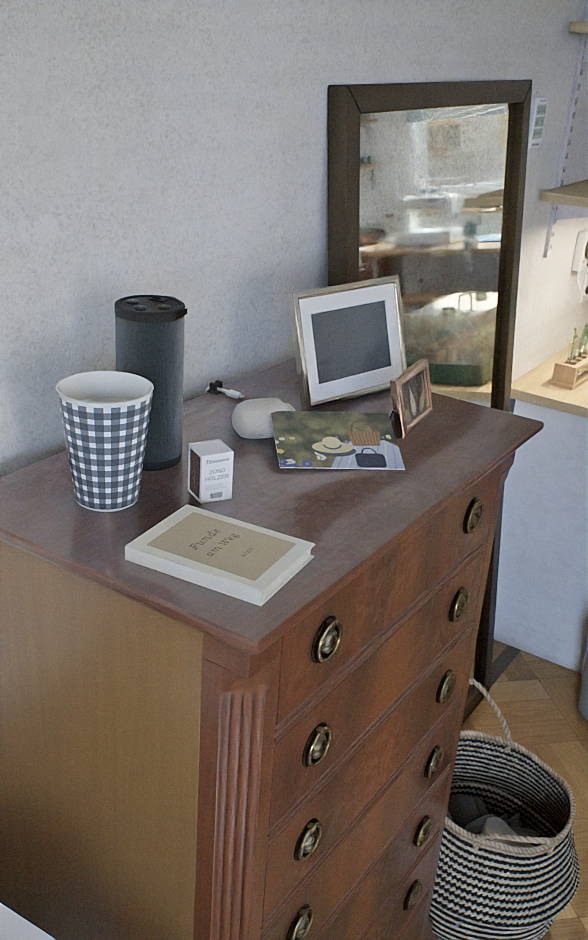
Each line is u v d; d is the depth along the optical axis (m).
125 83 1.138
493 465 1.196
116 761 1.026
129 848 1.066
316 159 1.516
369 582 1.039
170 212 1.268
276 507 1.045
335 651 0.996
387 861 1.386
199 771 0.953
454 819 2.041
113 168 1.161
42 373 1.160
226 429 1.234
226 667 0.882
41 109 1.048
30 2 0.997
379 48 1.576
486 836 1.697
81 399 1.023
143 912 1.091
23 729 1.109
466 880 1.754
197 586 0.892
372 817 1.273
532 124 2.157
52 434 1.204
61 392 0.989
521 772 1.997
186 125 1.246
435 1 1.683
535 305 2.578
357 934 1.366
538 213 2.400
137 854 1.061
